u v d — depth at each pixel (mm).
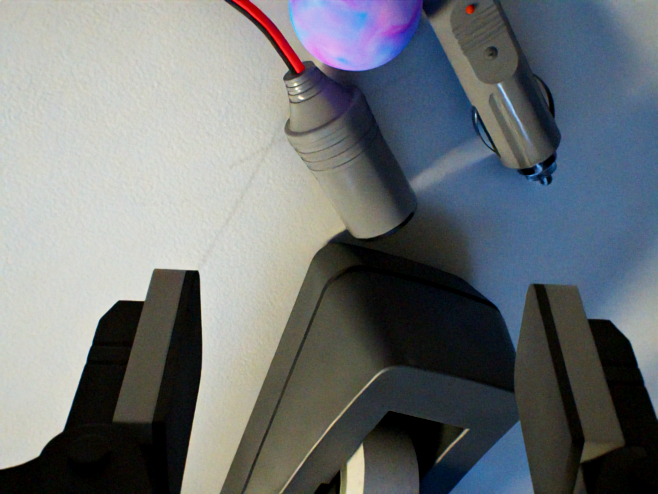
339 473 339
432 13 302
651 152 358
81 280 325
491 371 303
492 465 400
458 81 329
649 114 352
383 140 311
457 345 306
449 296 327
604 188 360
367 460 317
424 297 319
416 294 319
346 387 301
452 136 336
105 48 297
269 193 329
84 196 314
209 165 320
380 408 302
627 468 131
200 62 306
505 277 365
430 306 317
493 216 353
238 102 314
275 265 340
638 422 145
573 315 158
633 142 355
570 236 364
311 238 339
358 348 299
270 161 324
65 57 295
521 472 406
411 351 294
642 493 128
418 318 308
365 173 306
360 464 318
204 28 302
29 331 328
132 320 160
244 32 305
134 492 125
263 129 319
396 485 318
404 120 330
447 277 346
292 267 342
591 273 374
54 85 298
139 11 295
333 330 311
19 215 311
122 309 162
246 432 359
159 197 320
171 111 310
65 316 329
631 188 362
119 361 152
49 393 339
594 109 345
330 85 301
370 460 318
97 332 157
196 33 302
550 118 322
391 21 277
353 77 319
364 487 313
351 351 302
